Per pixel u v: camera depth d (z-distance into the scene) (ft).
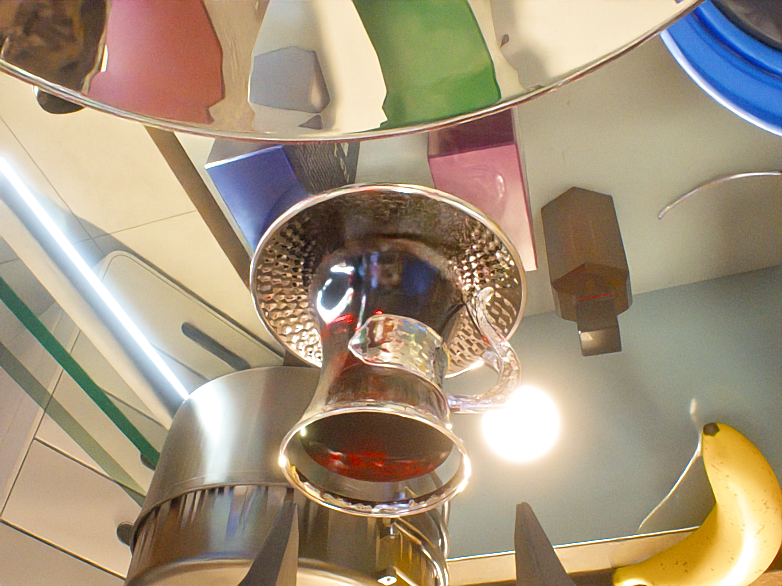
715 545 1.365
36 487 3.752
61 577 3.629
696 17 0.795
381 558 1.065
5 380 4.793
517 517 0.647
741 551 1.316
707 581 1.416
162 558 1.051
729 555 1.342
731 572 1.364
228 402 1.202
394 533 1.073
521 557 0.624
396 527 1.081
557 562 0.580
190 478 1.118
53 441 3.935
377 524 1.094
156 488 1.170
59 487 3.840
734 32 0.800
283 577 0.593
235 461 1.109
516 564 0.650
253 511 1.053
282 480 1.077
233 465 1.104
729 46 0.811
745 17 0.814
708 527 1.394
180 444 1.197
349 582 1.024
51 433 3.948
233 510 1.058
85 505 3.896
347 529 1.062
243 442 1.131
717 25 0.789
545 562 0.581
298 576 1.017
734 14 0.812
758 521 1.262
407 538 1.125
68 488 3.873
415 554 1.127
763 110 0.808
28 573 3.525
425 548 1.126
